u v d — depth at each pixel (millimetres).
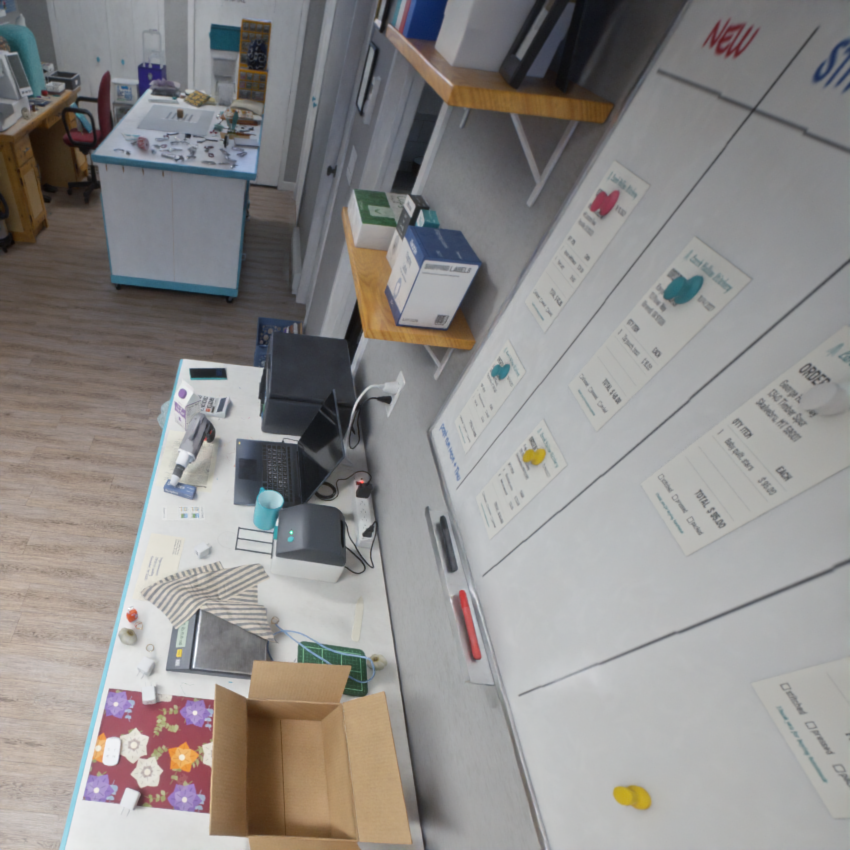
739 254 401
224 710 741
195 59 4724
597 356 546
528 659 608
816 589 325
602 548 510
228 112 3767
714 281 419
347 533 1251
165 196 3188
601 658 496
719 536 391
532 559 622
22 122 3792
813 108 358
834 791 304
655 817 420
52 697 1837
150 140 3284
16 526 2322
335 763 828
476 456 791
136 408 2939
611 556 497
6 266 3935
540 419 637
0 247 4138
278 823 828
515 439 688
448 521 848
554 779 542
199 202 3200
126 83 4672
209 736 913
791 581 340
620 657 473
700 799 384
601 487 521
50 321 3472
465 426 838
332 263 2454
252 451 1395
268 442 1424
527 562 631
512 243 776
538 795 564
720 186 424
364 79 2084
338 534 1058
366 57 2081
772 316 371
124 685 963
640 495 471
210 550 1185
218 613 1016
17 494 2446
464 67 662
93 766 866
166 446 1403
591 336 560
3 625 2003
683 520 423
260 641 996
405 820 640
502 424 725
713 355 413
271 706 853
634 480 480
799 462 342
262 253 4464
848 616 307
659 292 474
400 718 964
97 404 2935
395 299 880
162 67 4698
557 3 524
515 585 651
